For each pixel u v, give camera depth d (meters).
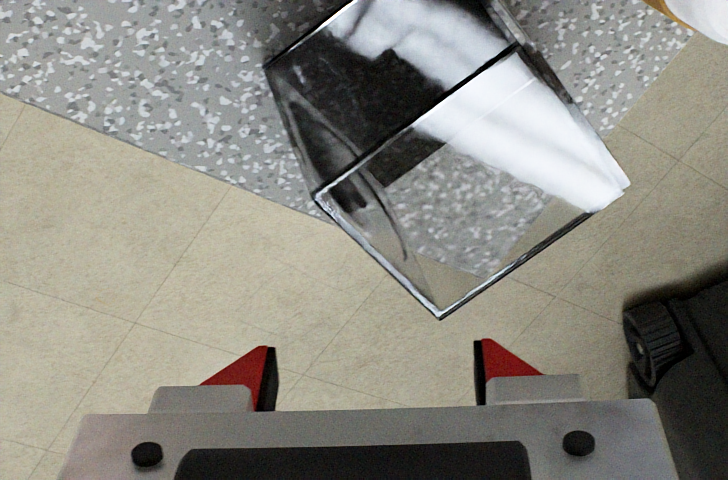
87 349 1.625
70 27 0.357
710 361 1.735
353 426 0.213
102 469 0.205
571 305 1.846
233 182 0.415
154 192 1.475
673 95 1.605
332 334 1.739
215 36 0.374
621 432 0.206
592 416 0.211
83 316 1.581
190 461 0.181
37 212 1.444
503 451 0.179
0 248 1.465
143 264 1.549
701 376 1.721
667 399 1.754
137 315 1.607
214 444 0.211
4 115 1.338
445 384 1.891
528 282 1.781
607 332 1.918
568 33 0.411
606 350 1.950
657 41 0.424
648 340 1.793
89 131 1.387
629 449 0.201
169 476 0.202
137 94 0.380
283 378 1.775
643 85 0.437
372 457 0.180
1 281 1.501
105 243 1.508
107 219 1.483
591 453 0.201
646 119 1.621
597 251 1.777
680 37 0.426
